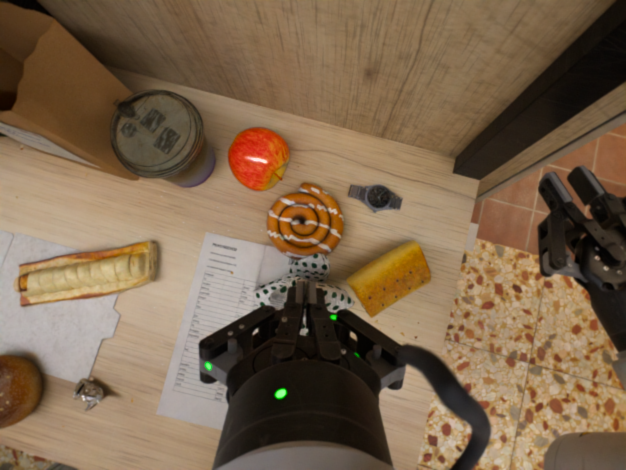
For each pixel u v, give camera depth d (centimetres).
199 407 44.8
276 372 15.5
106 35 43.7
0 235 47.9
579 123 35.1
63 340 45.9
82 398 42.7
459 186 49.0
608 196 34.0
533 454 127.1
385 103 41.3
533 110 31.0
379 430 14.5
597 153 143.4
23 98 30.4
